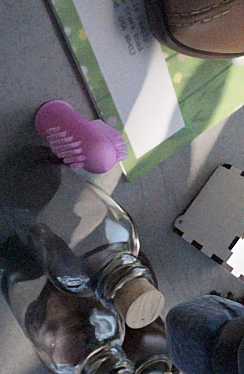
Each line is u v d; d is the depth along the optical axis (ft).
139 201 0.928
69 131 0.671
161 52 0.790
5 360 0.933
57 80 0.734
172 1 0.667
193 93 0.862
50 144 0.704
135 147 0.849
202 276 1.134
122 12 0.725
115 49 0.746
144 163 0.876
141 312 0.539
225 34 0.692
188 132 0.897
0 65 0.680
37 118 0.736
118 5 0.716
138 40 0.759
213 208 0.956
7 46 0.674
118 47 0.747
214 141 0.960
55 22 0.693
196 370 0.328
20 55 0.689
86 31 0.709
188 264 1.088
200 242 0.940
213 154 0.975
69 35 0.698
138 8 0.735
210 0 0.649
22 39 0.680
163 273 1.058
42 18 0.681
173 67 0.815
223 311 0.331
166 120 0.858
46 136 0.725
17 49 0.683
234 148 0.998
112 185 0.878
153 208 0.956
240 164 1.029
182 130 0.887
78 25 0.699
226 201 0.945
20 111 0.726
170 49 0.797
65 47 0.717
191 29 0.677
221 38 0.698
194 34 0.683
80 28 0.702
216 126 0.945
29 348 0.952
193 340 0.325
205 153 0.962
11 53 0.681
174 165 0.934
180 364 0.342
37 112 0.736
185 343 0.333
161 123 0.855
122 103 0.795
